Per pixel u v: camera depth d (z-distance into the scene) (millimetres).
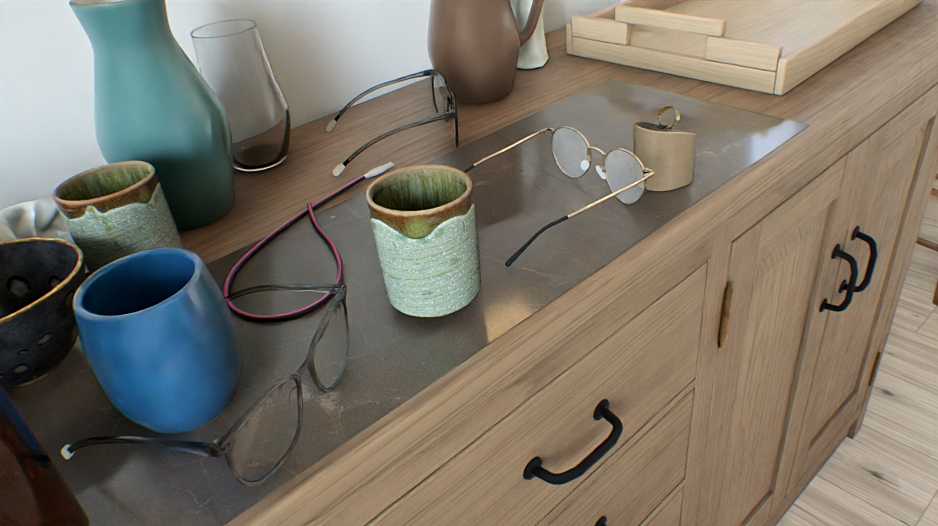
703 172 661
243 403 451
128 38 561
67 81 679
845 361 1215
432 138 782
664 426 754
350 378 462
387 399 443
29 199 692
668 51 882
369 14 881
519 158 719
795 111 761
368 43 895
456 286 487
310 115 874
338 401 445
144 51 570
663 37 990
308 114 871
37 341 448
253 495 389
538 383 548
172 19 724
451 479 512
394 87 946
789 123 735
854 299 1112
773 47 780
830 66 865
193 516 381
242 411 445
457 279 484
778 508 1251
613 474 707
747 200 659
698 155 691
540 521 635
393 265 478
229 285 561
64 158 701
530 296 521
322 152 774
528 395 545
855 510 1352
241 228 646
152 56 574
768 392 974
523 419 552
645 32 1016
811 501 1377
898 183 1051
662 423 748
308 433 425
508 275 546
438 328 499
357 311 523
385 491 465
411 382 454
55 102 678
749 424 966
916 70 867
